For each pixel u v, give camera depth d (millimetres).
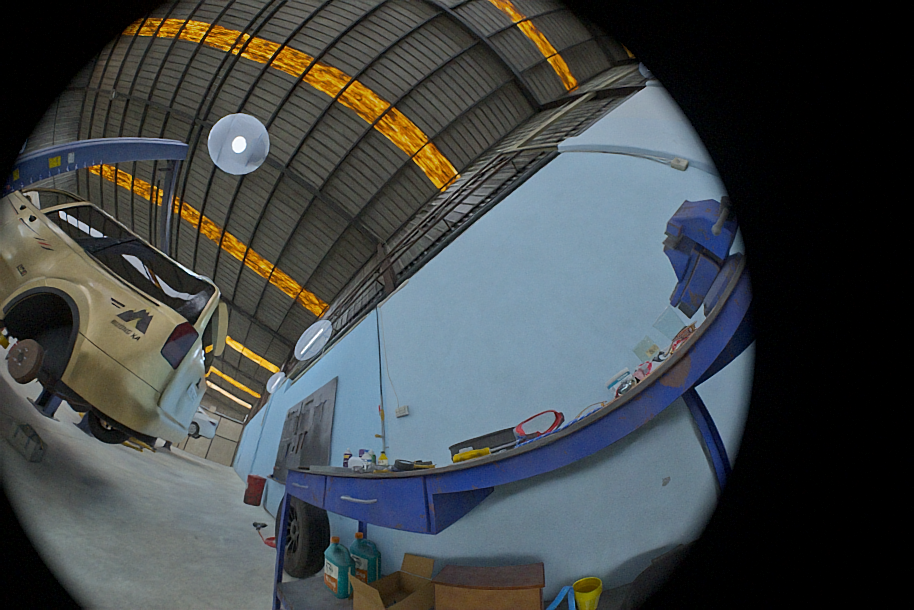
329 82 1634
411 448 968
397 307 1978
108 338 434
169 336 801
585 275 499
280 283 5721
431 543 512
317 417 2119
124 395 442
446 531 513
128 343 536
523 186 1045
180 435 1148
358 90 1809
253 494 2088
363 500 330
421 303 1650
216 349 2058
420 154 2843
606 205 355
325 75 1480
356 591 285
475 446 437
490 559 299
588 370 403
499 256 1080
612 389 258
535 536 251
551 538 202
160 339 735
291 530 811
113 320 485
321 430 1875
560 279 630
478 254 1285
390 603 260
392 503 305
